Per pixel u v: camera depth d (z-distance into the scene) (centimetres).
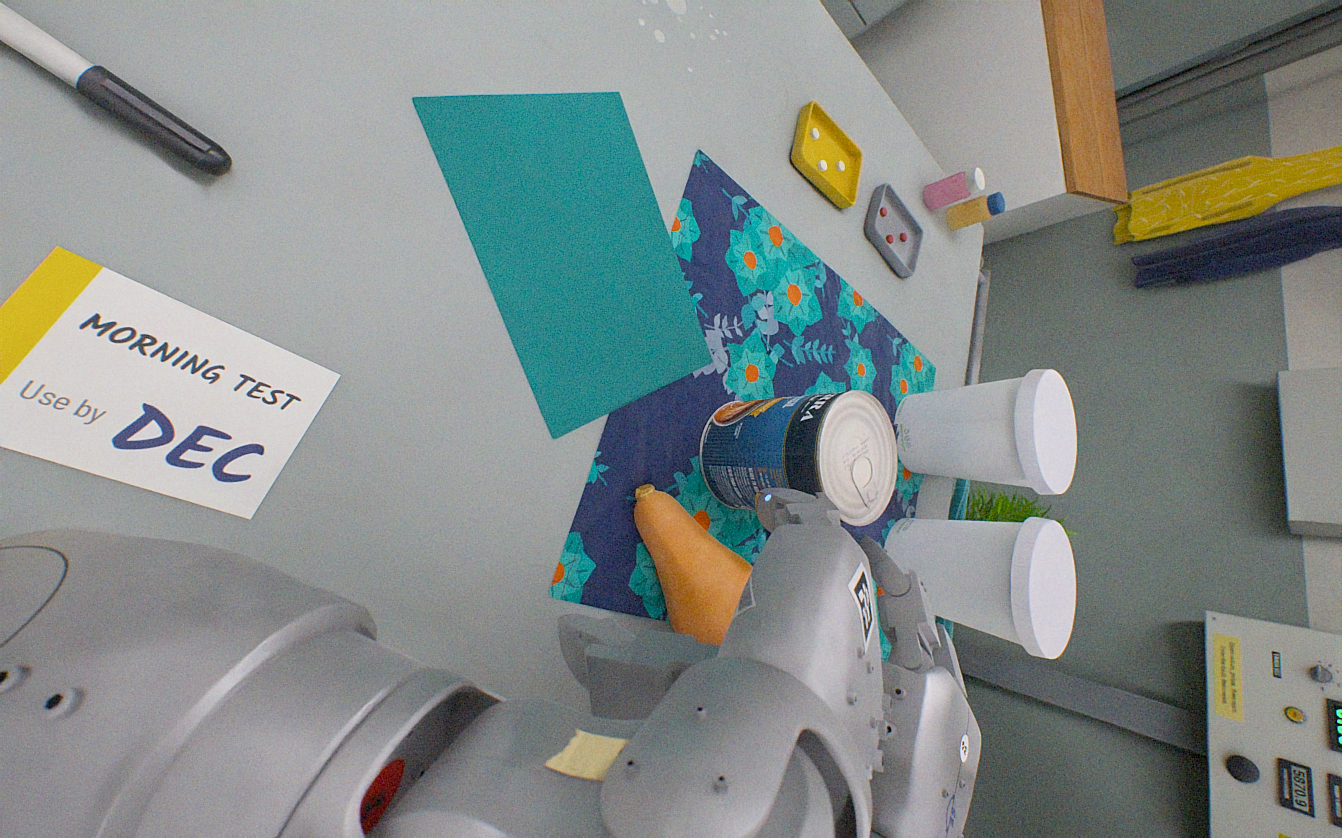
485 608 29.3
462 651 28.4
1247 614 148.4
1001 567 44.6
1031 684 173.1
